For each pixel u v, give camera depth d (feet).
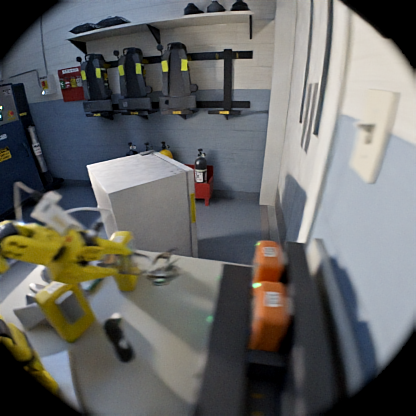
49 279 1.365
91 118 8.259
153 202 3.505
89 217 7.611
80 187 9.939
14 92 7.624
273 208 7.846
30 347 0.796
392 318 0.610
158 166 3.919
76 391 0.863
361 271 0.873
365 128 0.836
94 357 1.057
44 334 1.146
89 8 6.236
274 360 0.837
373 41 0.792
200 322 1.255
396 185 0.688
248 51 6.086
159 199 3.554
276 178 7.467
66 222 0.894
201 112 7.316
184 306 1.354
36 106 8.484
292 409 0.620
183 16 5.210
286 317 0.811
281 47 5.608
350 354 0.752
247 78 6.509
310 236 1.684
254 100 6.782
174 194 3.701
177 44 5.912
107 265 1.661
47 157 9.694
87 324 1.184
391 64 0.683
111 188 3.131
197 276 1.570
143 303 1.375
